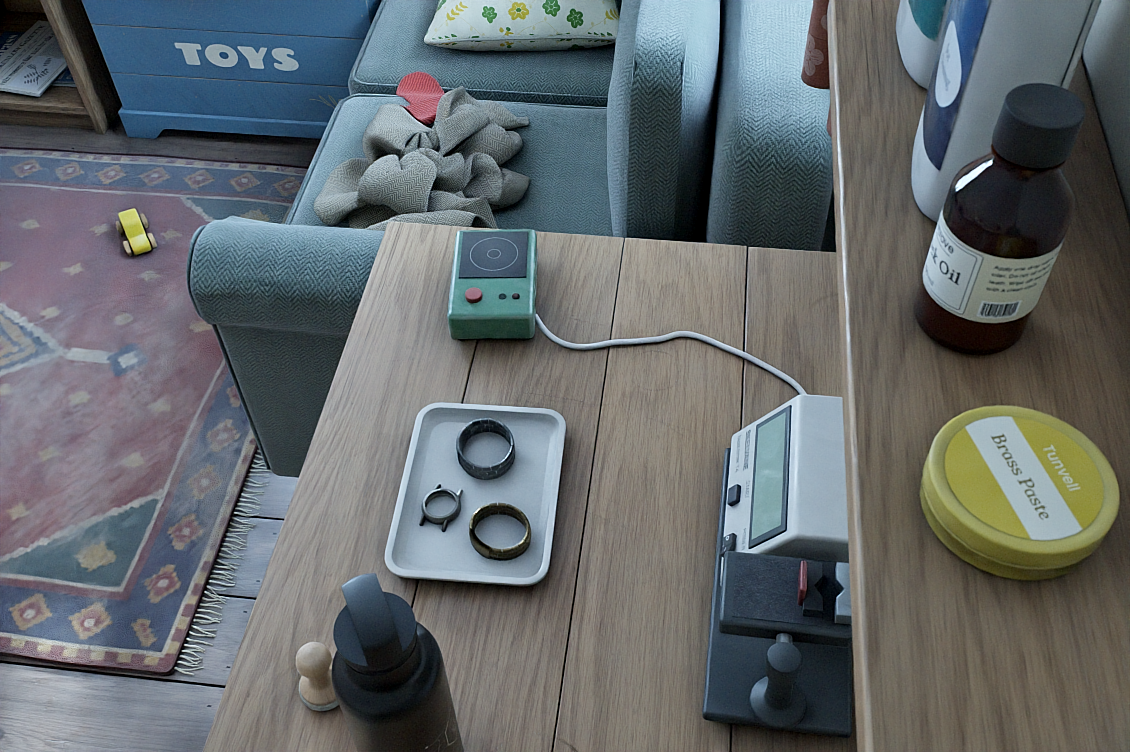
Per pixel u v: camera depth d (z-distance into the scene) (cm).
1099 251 57.2
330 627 96.7
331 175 184.7
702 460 107.3
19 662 178.9
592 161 188.4
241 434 207.1
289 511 104.8
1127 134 60.5
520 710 91.3
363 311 121.7
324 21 238.3
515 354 117.0
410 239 129.2
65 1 249.2
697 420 110.5
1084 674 42.3
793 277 123.3
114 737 170.3
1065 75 51.3
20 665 178.6
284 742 90.1
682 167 146.3
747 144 130.1
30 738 170.6
